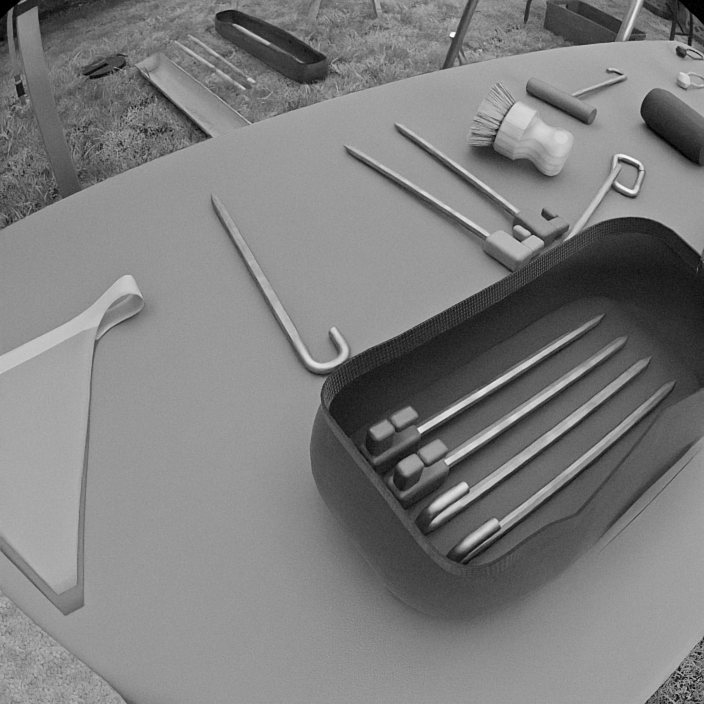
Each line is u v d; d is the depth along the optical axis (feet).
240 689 0.844
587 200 1.631
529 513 1.005
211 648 0.884
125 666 0.853
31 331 1.295
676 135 1.805
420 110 1.924
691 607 0.905
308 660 0.879
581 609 0.923
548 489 1.023
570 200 1.626
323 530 1.020
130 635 0.888
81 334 1.276
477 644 0.894
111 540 0.993
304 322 1.315
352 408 1.110
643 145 1.877
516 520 0.991
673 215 1.618
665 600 0.920
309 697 0.840
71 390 1.187
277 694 0.842
